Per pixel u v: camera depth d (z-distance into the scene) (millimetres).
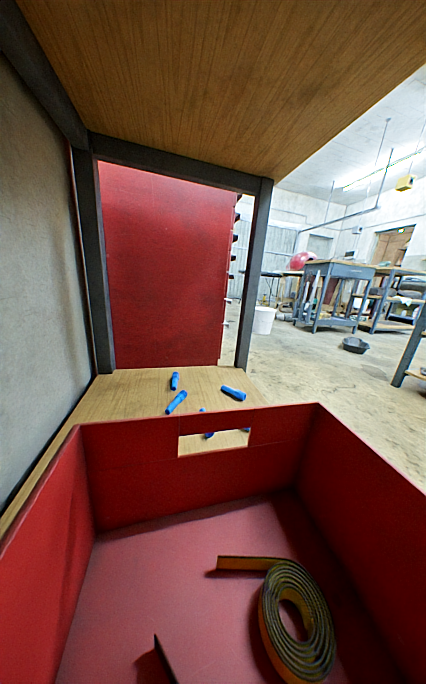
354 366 1403
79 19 228
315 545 238
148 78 290
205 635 172
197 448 364
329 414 238
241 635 173
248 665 160
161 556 217
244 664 160
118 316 713
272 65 256
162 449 216
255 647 168
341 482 220
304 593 184
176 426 210
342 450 219
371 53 233
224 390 549
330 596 200
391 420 840
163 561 213
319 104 305
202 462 238
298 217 5225
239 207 4757
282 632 162
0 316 258
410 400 1017
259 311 1949
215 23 220
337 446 226
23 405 300
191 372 646
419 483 568
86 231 464
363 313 3229
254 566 210
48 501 136
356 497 202
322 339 2056
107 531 233
